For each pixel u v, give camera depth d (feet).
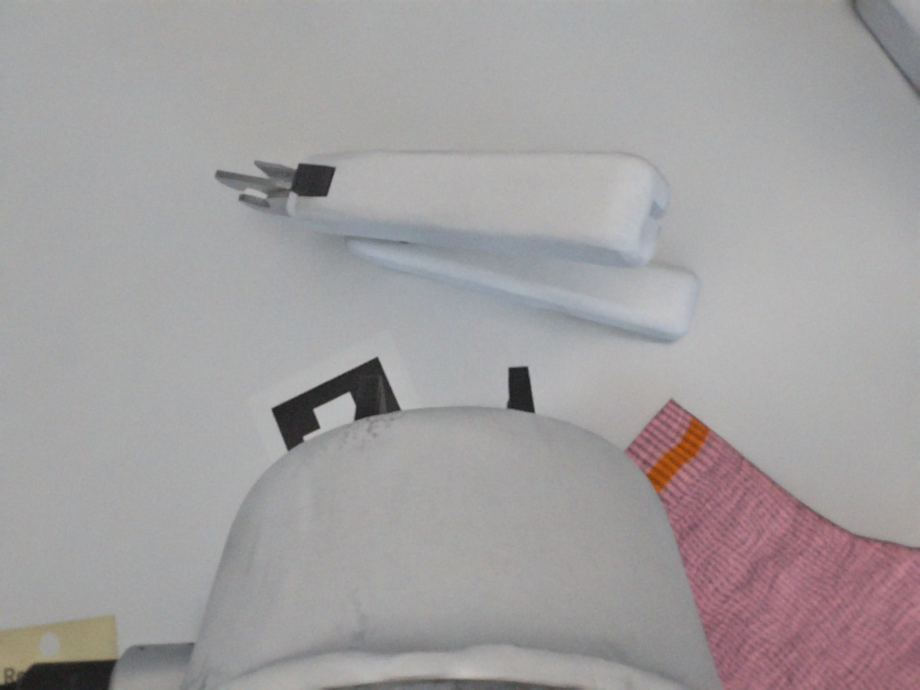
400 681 0.220
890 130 0.750
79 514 0.841
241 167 0.870
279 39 0.887
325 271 0.833
